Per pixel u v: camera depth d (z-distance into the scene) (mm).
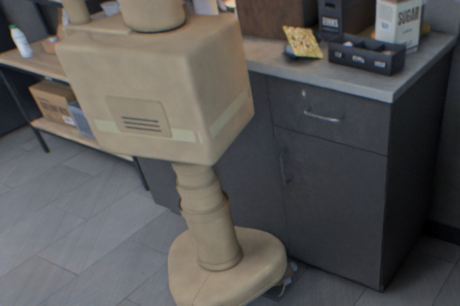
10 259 2097
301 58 1384
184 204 1490
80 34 1099
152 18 1081
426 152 1749
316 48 1371
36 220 2299
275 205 1802
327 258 1870
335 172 1531
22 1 2516
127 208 2372
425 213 2095
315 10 1556
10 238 2200
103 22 1142
